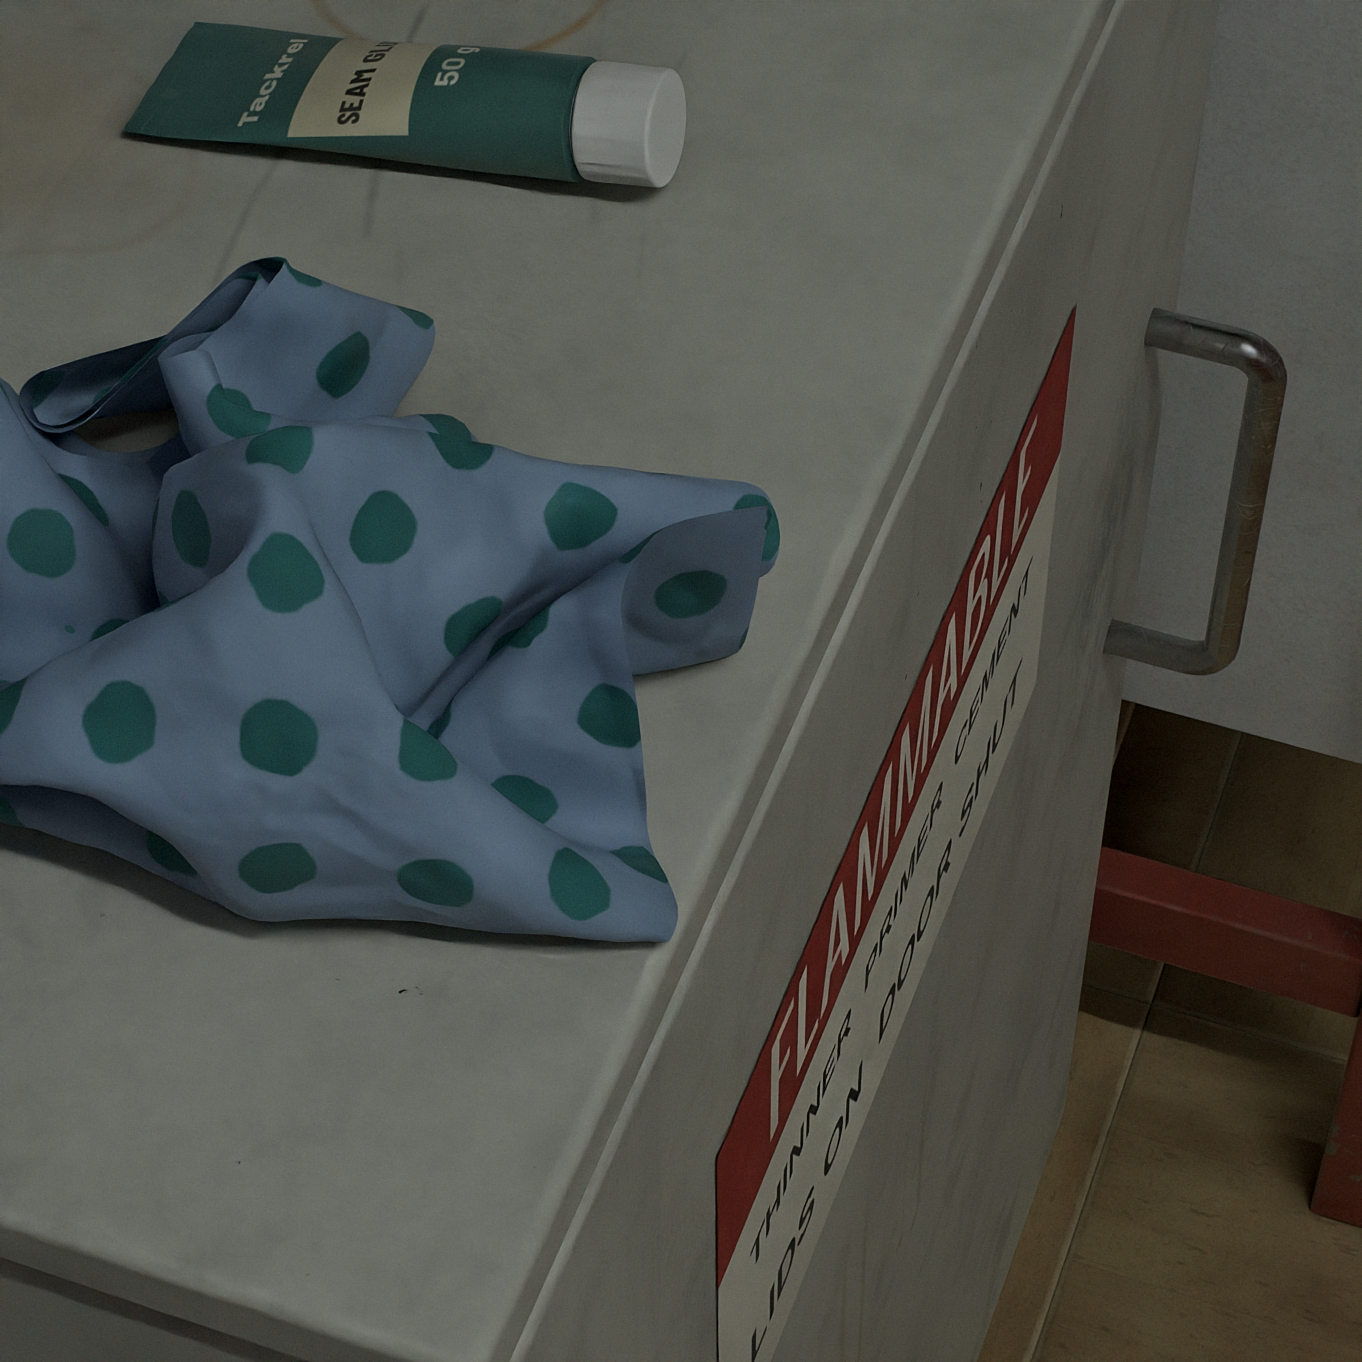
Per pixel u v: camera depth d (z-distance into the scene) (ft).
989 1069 4.089
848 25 2.786
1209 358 3.647
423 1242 2.057
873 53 2.763
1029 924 4.087
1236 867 5.879
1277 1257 5.385
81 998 2.176
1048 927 4.297
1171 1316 5.320
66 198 2.665
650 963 2.188
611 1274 2.283
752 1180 2.700
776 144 2.693
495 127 2.601
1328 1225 5.421
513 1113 2.115
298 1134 2.108
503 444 2.486
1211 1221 5.429
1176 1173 5.487
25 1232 2.077
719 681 2.338
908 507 2.582
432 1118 2.114
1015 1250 5.401
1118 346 3.476
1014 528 3.113
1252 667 4.700
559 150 2.593
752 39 2.777
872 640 2.586
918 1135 3.619
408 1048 2.147
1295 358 4.238
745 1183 2.673
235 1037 2.155
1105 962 5.755
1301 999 5.057
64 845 2.255
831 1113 2.996
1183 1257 5.387
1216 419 4.367
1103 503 3.698
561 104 2.581
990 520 2.967
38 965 2.193
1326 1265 5.374
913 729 2.869
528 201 2.655
